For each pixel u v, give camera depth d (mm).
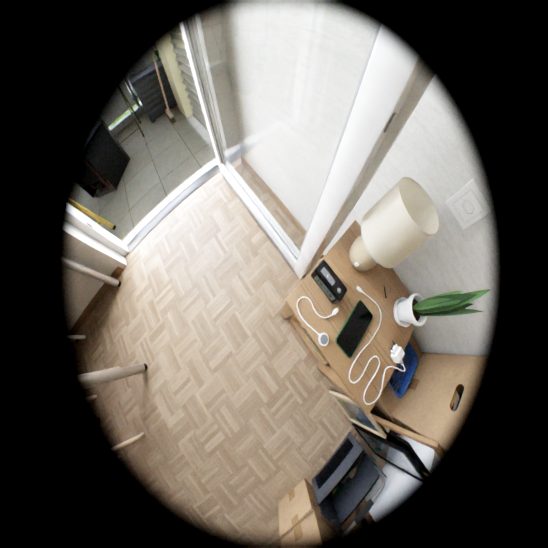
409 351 555
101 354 728
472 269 274
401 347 400
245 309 915
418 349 576
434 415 338
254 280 966
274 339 879
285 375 827
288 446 714
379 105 171
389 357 415
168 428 677
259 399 781
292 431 740
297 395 800
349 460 593
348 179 304
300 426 750
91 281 712
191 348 826
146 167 1203
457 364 368
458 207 251
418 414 394
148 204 1080
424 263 419
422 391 442
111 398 660
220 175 1187
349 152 264
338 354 413
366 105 186
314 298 453
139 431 638
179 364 793
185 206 1088
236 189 1070
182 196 1107
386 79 141
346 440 709
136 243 973
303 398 796
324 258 491
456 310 265
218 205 1103
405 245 271
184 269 953
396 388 522
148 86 1112
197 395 756
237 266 984
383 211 292
